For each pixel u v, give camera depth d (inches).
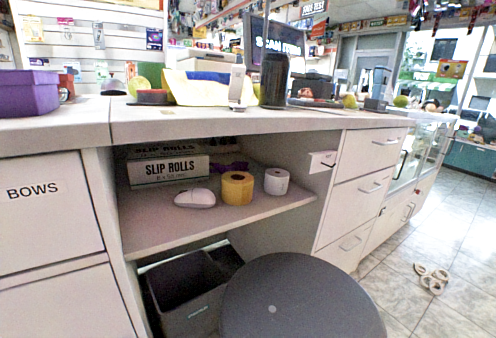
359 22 181.31
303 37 35.20
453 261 49.53
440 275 42.19
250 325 12.14
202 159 24.47
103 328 13.26
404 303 38.35
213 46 256.37
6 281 8.91
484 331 31.98
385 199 38.74
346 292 14.70
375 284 42.99
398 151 31.35
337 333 11.86
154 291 31.58
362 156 24.71
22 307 9.70
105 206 10.68
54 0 50.54
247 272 15.99
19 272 9.32
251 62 30.40
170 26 225.22
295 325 12.33
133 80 18.73
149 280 30.09
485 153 112.93
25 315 9.92
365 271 46.50
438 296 39.58
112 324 13.58
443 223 67.10
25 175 8.13
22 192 8.24
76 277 11.01
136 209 18.69
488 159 112.01
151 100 14.93
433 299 38.94
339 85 37.97
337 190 24.18
